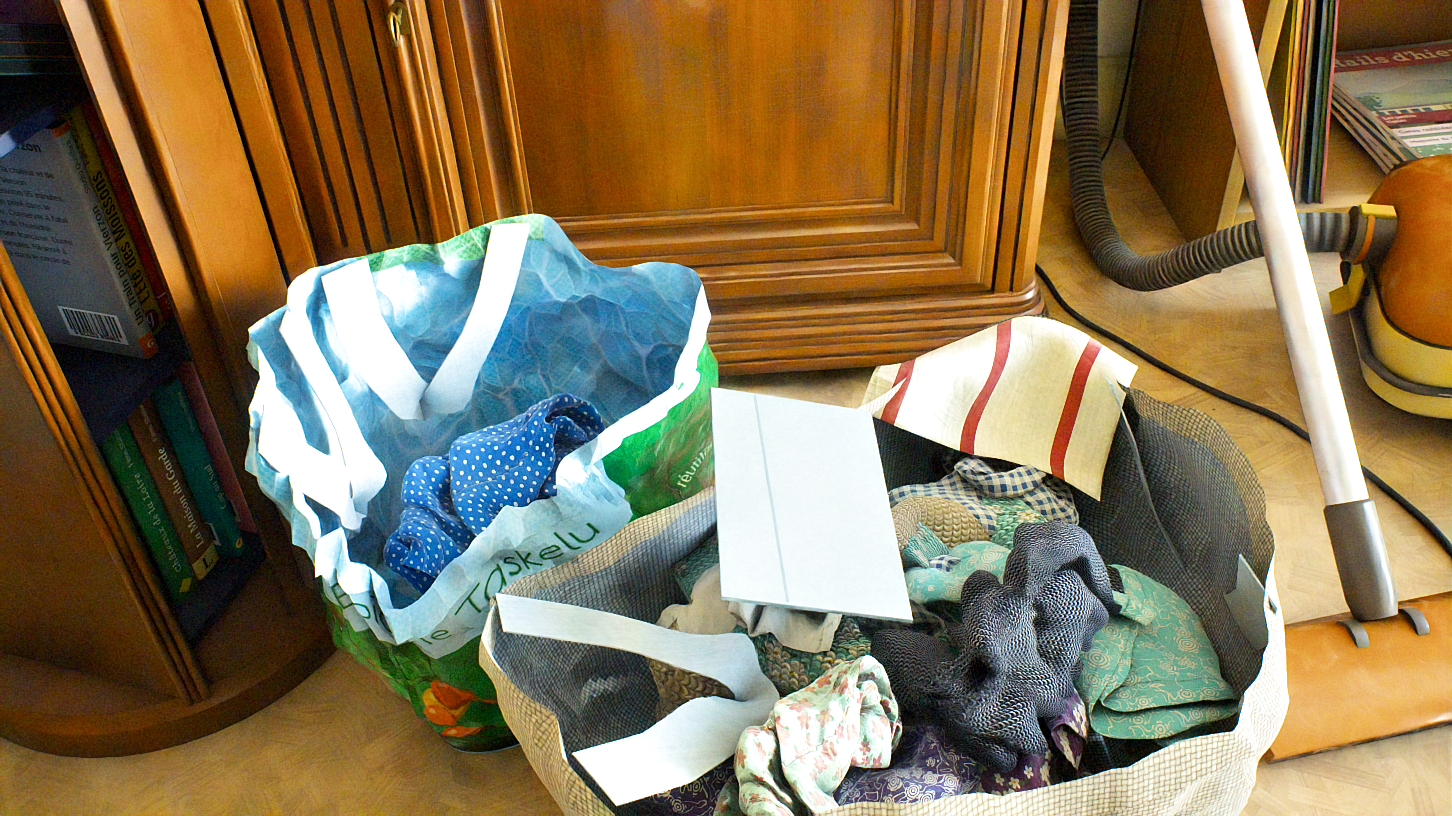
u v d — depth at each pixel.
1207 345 1.382
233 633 1.055
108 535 0.879
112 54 0.766
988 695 0.723
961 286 1.305
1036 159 1.217
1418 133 1.466
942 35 1.135
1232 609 0.865
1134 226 1.568
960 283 1.294
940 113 1.183
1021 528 0.779
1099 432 0.943
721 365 1.320
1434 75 1.576
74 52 0.751
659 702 0.835
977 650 0.721
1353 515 1.025
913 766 0.737
